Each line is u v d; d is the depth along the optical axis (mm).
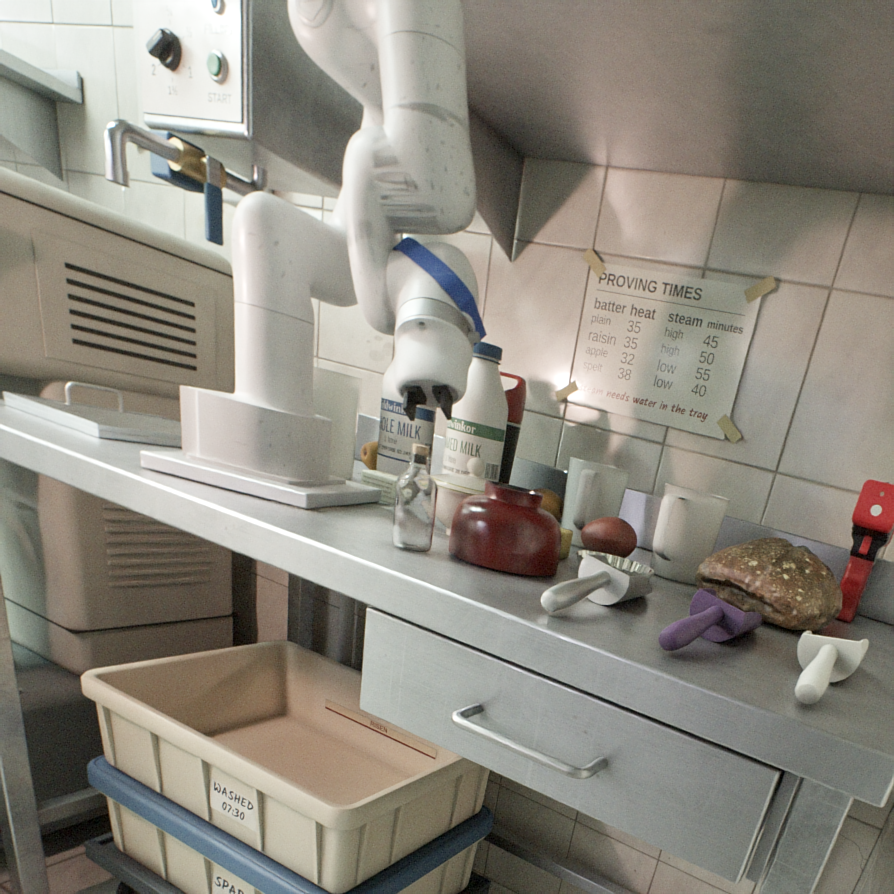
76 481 727
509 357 1158
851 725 479
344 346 1298
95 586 1273
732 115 772
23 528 1242
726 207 953
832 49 617
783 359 977
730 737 482
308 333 742
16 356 1045
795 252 933
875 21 568
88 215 1061
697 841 523
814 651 571
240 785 986
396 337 652
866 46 601
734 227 956
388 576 577
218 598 1505
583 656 516
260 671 1362
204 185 899
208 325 1269
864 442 962
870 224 887
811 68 652
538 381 1148
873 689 596
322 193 1025
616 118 849
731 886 1267
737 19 610
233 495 709
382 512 836
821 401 971
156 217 1409
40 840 1158
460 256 655
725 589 777
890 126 713
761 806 491
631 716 517
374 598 591
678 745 506
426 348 638
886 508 805
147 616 1380
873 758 442
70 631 1269
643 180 990
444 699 594
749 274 966
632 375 1070
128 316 1152
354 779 1271
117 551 1282
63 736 1284
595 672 515
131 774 1112
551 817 1409
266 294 699
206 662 1248
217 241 932
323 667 1361
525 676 549
